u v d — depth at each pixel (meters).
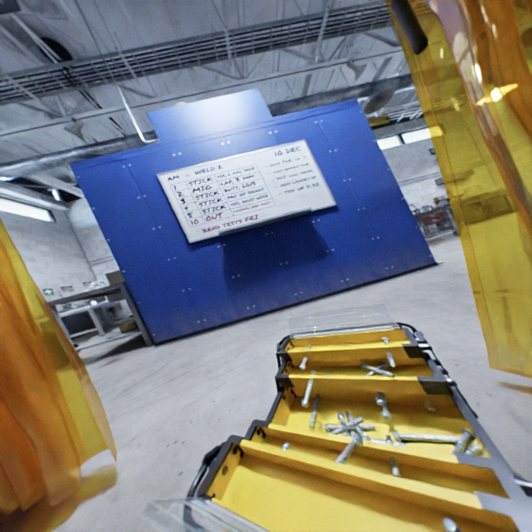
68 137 4.204
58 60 2.779
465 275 1.304
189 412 0.666
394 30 3.580
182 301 1.657
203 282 1.671
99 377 1.260
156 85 3.643
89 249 5.597
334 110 1.781
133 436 0.623
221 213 1.677
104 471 0.519
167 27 2.886
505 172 5.989
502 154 5.875
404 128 6.230
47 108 3.524
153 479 0.458
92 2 2.464
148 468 0.491
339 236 1.748
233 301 1.680
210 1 2.739
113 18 2.649
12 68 2.873
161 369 1.112
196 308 1.662
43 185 5.367
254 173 1.703
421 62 4.760
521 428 0.361
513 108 5.285
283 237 1.720
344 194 1.762
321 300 1.675
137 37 2.906
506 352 0.551
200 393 0.762
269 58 3.710
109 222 1.644
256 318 1.651
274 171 1.713
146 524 0.371
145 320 1.636
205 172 1.680
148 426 0.651
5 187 4.265
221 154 1.712
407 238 1.782
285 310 1.657
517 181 5.837
